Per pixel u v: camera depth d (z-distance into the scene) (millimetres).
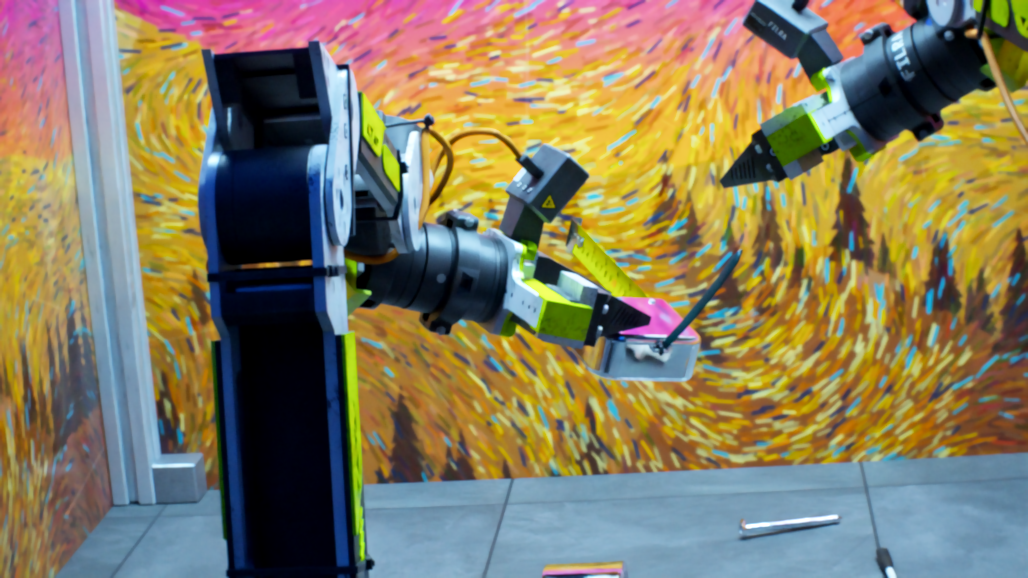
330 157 1081
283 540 1119
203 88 1897
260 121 1173
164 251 1932
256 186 1068
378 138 1209
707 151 1870
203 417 1962
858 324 1891
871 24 1834
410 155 1335
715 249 1888
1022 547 1666
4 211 1692
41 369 1766
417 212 1346
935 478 1853
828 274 1884
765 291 1892
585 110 1872
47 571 1748
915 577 1624
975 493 1805
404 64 1877
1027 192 1852
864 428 1910
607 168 1881
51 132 1823
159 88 1901
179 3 1883
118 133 1897
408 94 1883
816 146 1331
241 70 1106
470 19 1864
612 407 1926
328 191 1071
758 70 1851
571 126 1876
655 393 1920
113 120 1872
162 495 1942
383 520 1858
